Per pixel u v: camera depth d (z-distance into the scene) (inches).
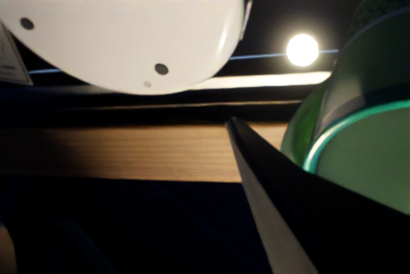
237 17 10.93
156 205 92.34
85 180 93.22
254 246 92.57
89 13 11.92
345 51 8.44
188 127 15.42
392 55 7.32
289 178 3.66
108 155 17.49
